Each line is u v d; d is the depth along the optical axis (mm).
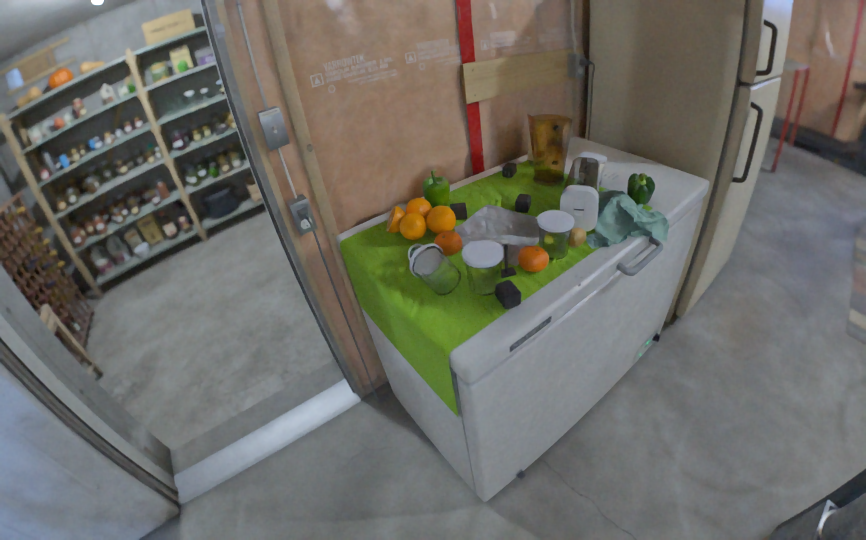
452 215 952
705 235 1346
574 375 1047
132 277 2652
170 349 1920
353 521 1159
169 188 2826
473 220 1024
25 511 623
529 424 1007
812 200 2567
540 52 1304
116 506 903
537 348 793
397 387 1381
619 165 1256
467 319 737
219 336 1984
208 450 1391
